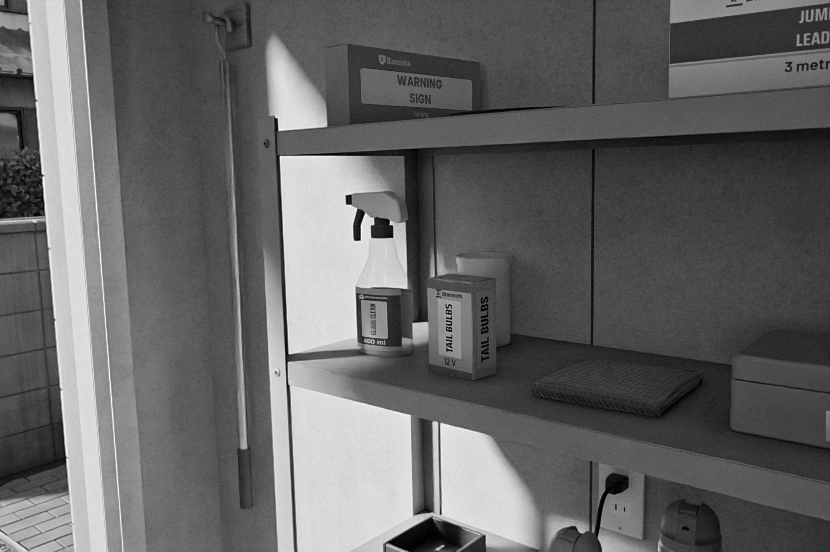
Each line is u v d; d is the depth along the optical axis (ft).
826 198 2.850
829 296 2.881
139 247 5.152
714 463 2.150
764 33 2.098
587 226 3.511
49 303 12.530
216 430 5.719
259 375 5.289
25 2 40.808
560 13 3.479
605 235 3.457
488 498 4.076
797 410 2.218
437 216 4.087
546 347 3.515
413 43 4.061
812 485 1.986
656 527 3.454
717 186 3.106
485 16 3.745
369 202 3.389
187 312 5.472
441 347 3.088
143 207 5.155
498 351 3.460
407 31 4.079
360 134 2.911
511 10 3.645
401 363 3.285
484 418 2.672
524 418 2.560
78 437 5.198
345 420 4.756
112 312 4.784
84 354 4.998
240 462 5.213
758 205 3.011
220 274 5.458
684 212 3.208
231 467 5.644
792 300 2.968
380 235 3.368
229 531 5.758
